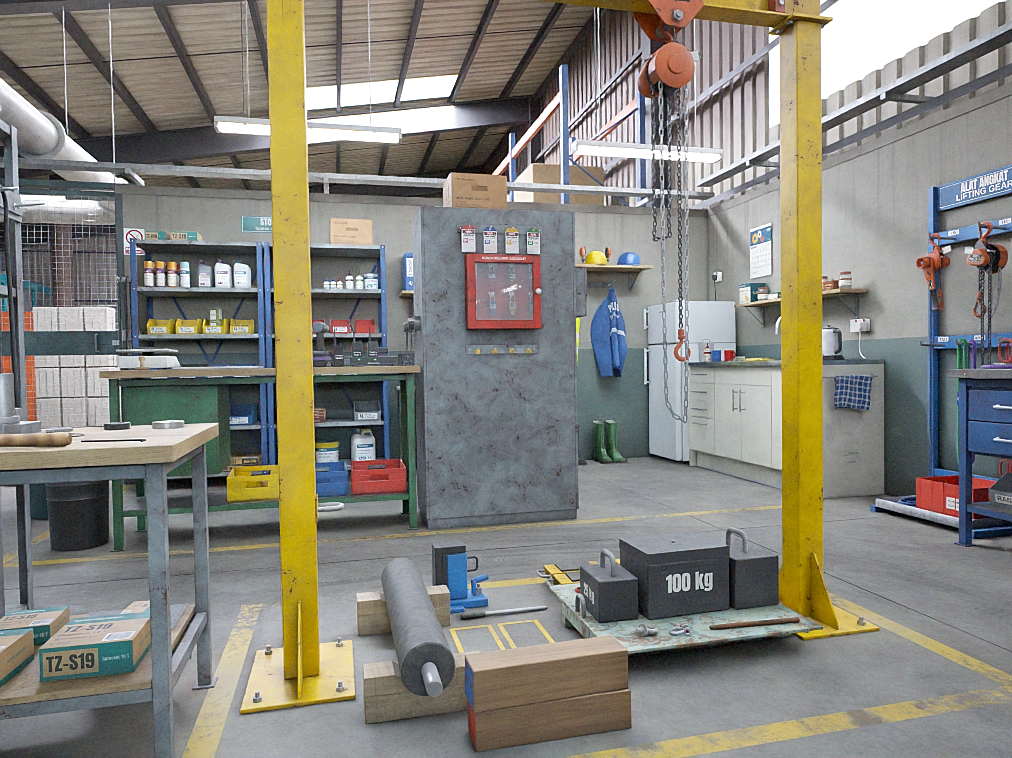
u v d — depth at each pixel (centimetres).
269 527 398.7
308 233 200.3
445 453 387.8
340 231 557.4
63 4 654.8
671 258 669.6
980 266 369.9
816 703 184.8
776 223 573.3
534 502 401.1
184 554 343.6
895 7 479.4
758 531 370.9
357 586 289.3
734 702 186.1
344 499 379.2
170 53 920.3
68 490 352.0
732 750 163.2
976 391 328.6
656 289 666.5
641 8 230.6
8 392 160.2
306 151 199.6
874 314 471.4
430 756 162.8
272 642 231.8
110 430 185.8
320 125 467.3
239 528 397.4
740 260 625.3
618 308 644.2
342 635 236.9
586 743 167.2
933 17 449.5
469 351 389.1
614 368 640.2
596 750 164.2
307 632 202.3
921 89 461.6
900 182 447.3
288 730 175.5
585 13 1022.5
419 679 175.3
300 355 200.0
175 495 392.9
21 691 148.2
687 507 434.5
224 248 544.1
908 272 442.7
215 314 536.7
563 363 403.5
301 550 201.3
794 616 223.4
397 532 381.8
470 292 380.4
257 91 1090.3
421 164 1683.1
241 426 535.6
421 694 175.5
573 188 630.2
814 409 242.4
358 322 579.0
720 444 556.5
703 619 222.1
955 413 411.4
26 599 239.3
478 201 398.7
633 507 437.2
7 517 437.7
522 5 961.7
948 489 369.0
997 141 381.6
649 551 224.5
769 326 585.7
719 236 658.4
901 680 197.2
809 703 184.9
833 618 232.9
